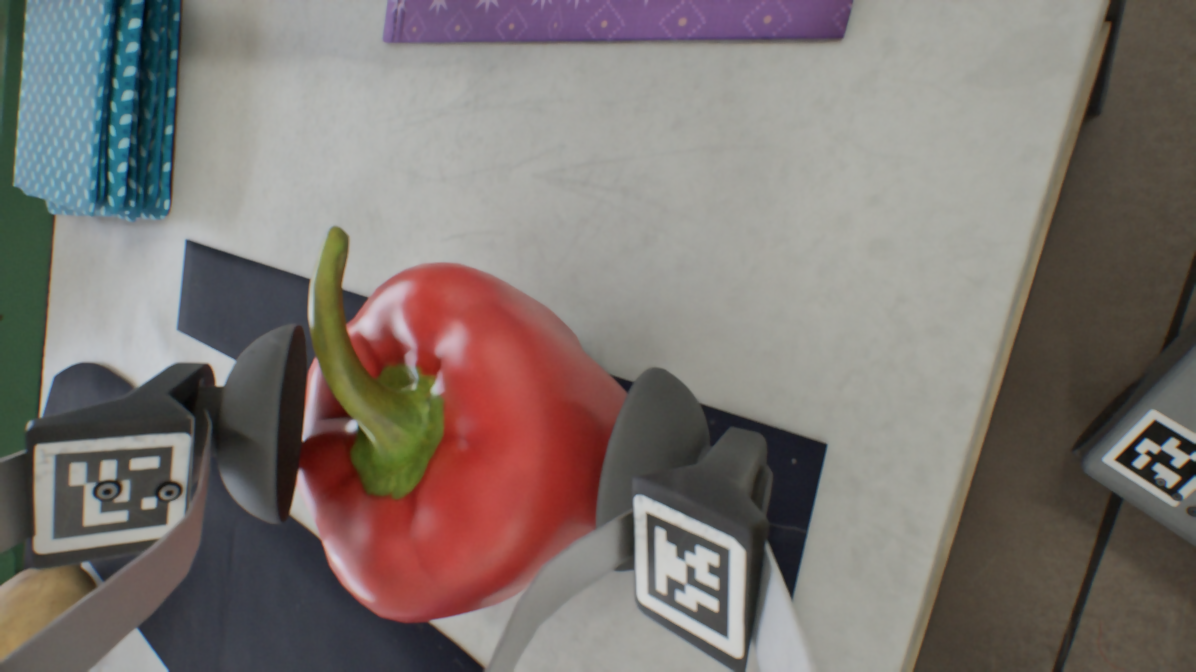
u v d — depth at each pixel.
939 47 0.133
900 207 0.137
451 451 0.129
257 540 0.297
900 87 0.137
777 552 0.152
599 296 0.184
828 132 0.146
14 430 0.555
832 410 0.145
